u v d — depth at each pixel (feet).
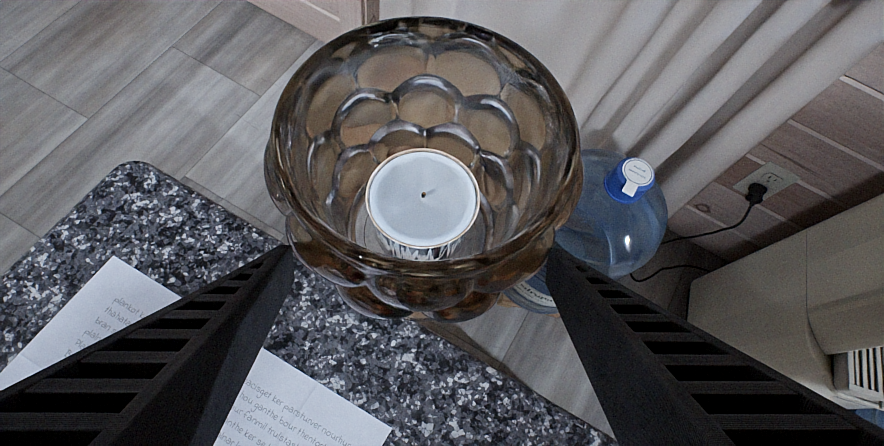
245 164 4.257
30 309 0.849
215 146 4.289
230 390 0.337
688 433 0.236
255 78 4.595
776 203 3.587
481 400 0.876
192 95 4.453
